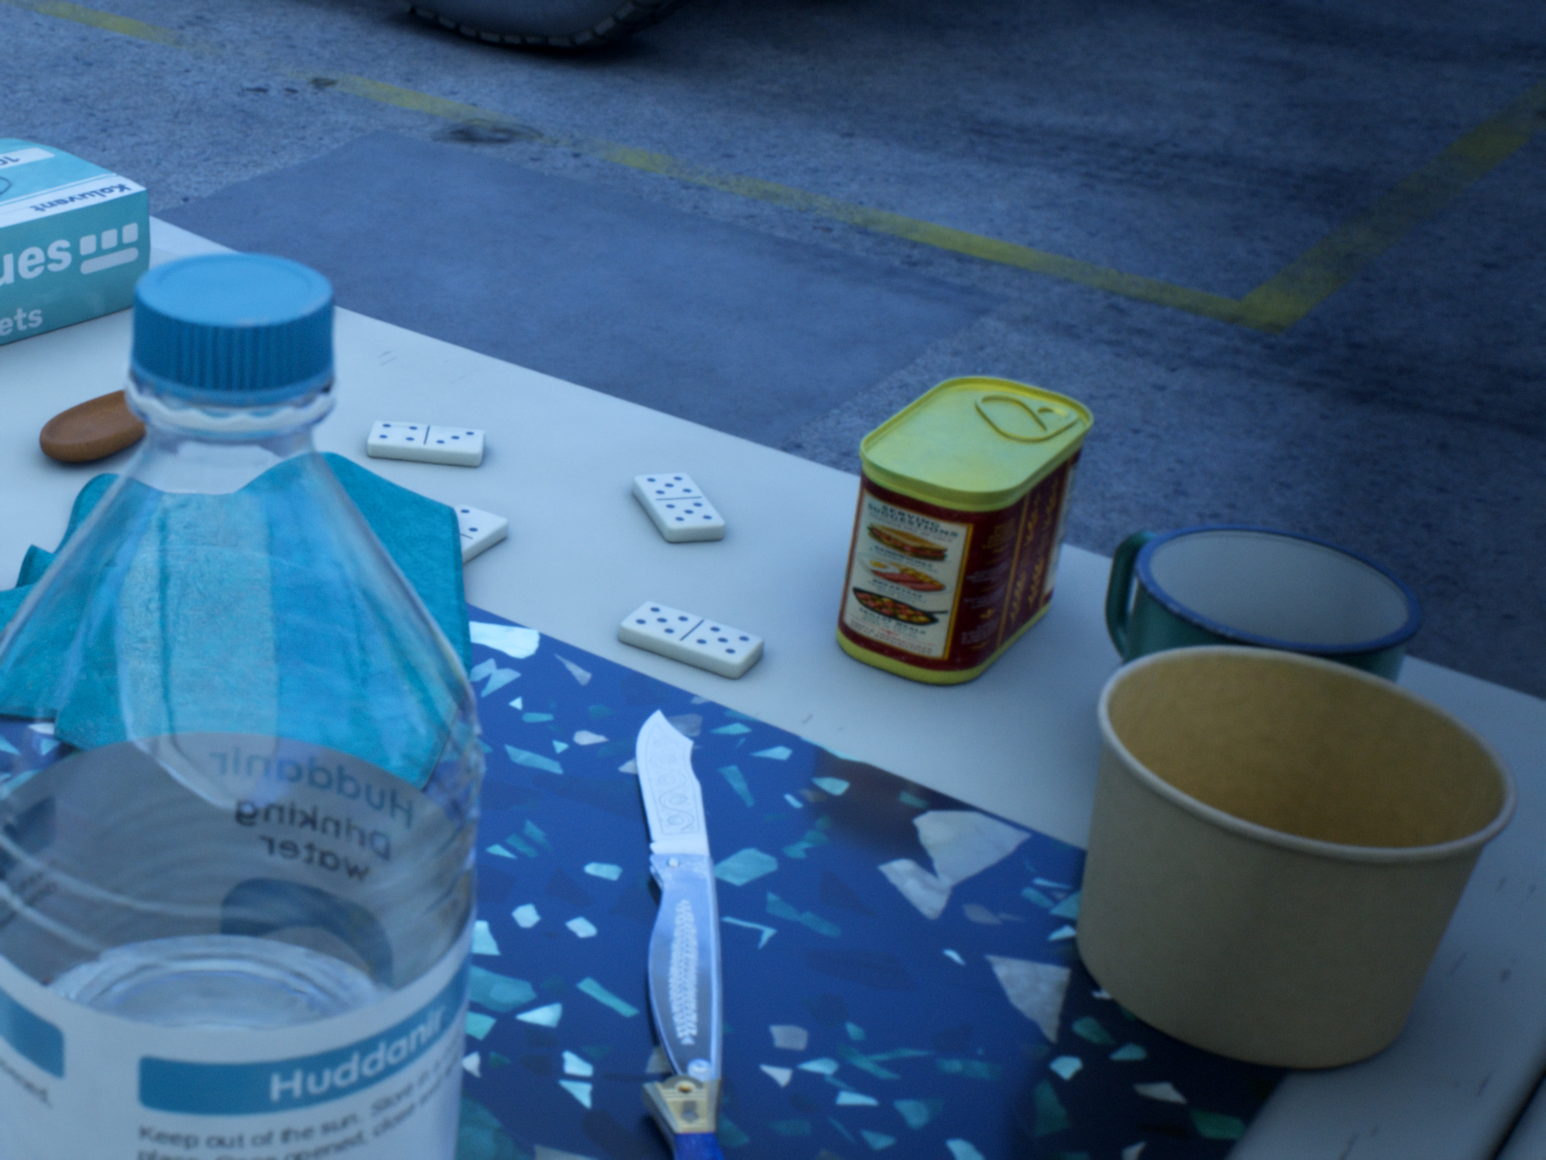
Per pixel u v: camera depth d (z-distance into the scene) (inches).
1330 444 108.68
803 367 115.50
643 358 116.18
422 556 36.82
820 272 126.66
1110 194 138.32
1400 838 28.39
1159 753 29.26
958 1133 25.83
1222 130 149.20
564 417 42.29
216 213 133.26
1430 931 26.22
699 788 31.19
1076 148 145.64
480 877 29.84
